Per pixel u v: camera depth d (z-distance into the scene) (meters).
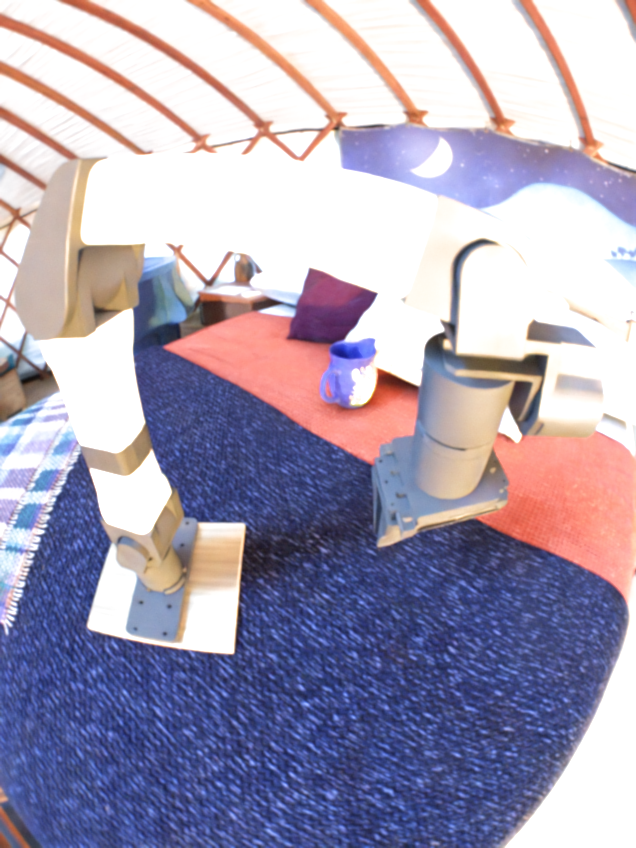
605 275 0.841
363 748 0.244
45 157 1.119
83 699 0.256
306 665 0.339
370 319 0.810
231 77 0.883
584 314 0.955
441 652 0.337
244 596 0.418
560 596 0.360
